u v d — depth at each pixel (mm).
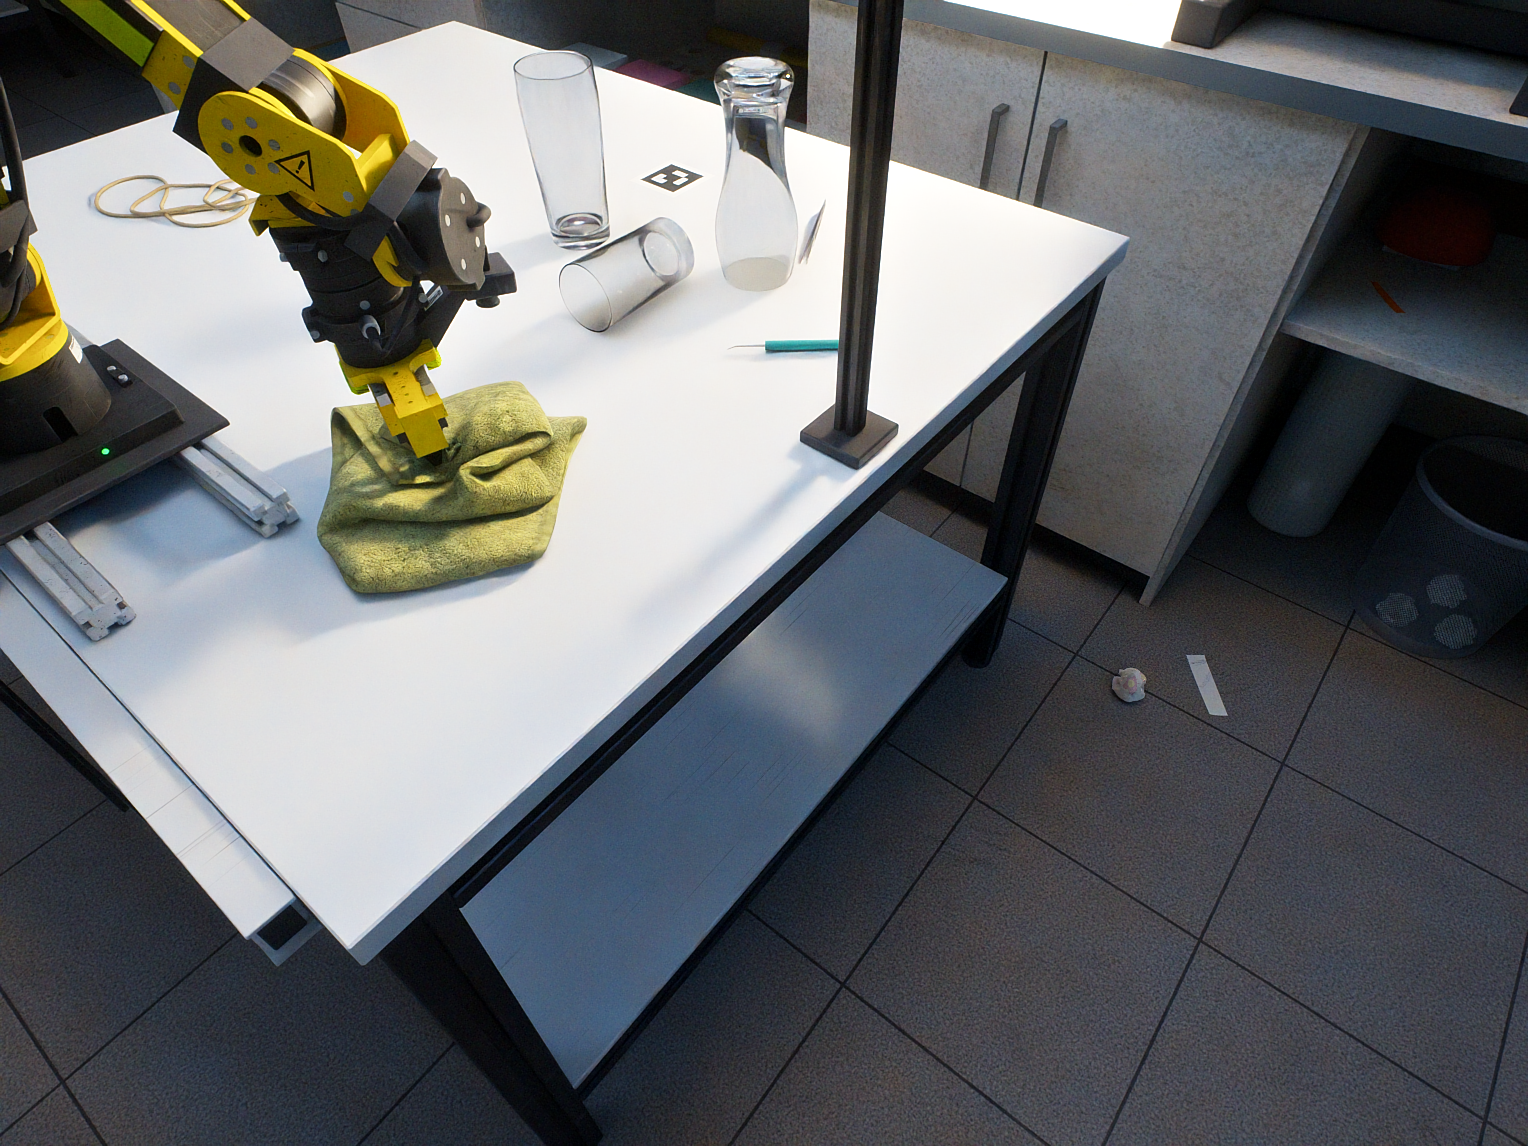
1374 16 1064
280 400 808
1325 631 1570
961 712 1465
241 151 502
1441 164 1517
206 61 472
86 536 695
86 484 680
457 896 564
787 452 754
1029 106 1206
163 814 541
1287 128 1039
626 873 1041
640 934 994
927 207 1042
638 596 650
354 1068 1122
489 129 1198
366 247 537
